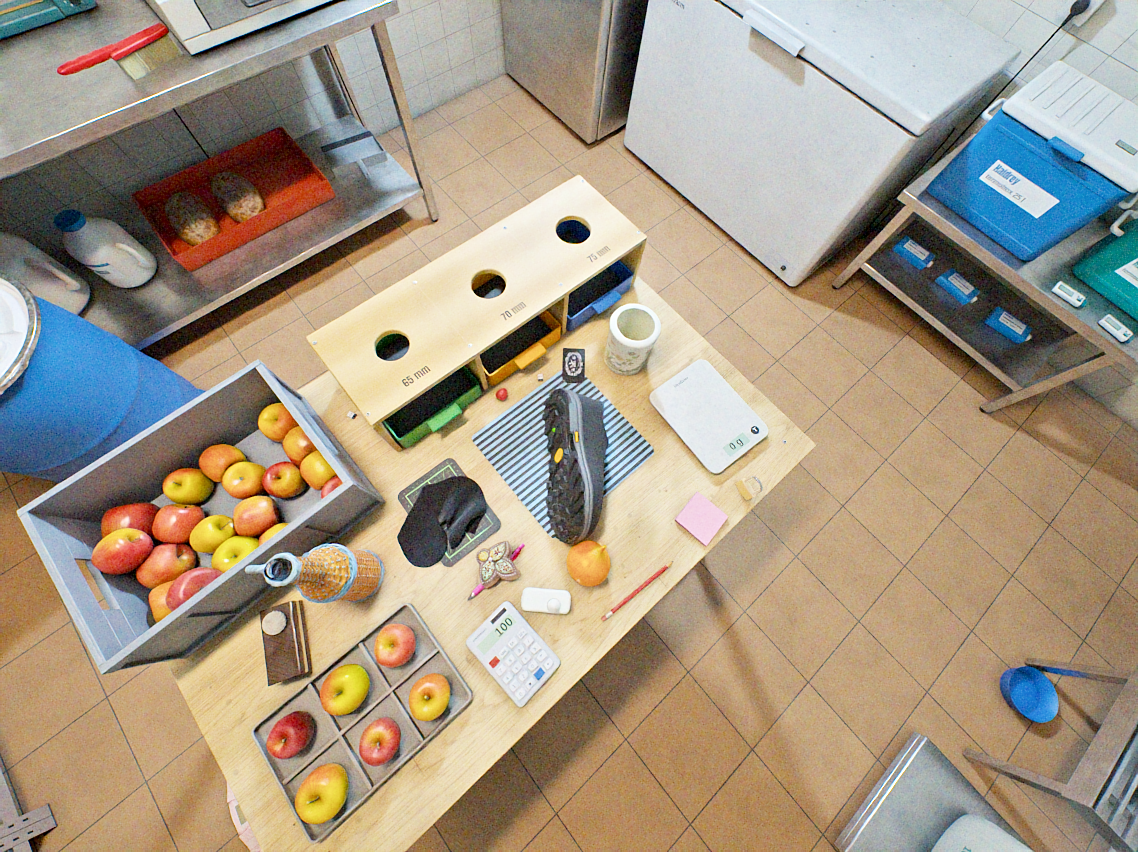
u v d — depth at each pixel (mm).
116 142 1742
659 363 1025
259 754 734
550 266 907
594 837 1401
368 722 754
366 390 794
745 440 950
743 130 1847
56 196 1743
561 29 2068
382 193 2004
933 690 1593
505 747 754
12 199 1669
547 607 804
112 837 1345
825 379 2014
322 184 1899
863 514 1805
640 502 911
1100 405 2036
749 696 1558
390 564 846
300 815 663
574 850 1388
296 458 840
